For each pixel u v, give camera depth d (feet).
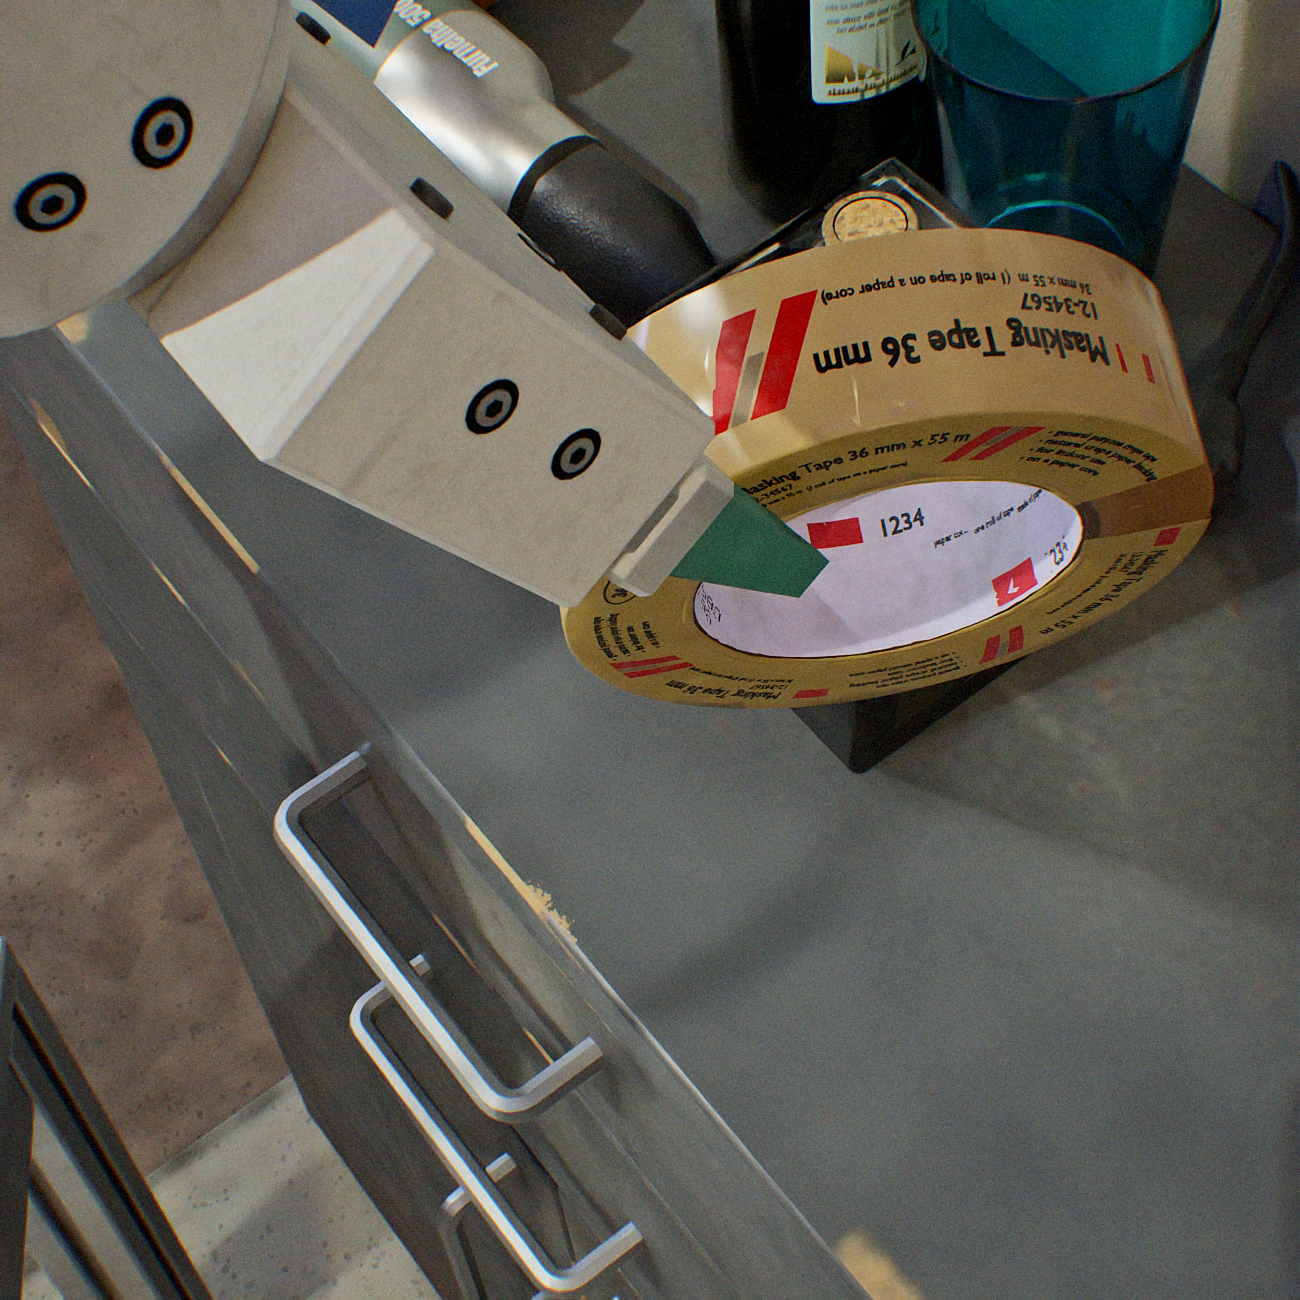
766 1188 1.923
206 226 0.990
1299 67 2.403
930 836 2.091
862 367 1.376
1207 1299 1.830
